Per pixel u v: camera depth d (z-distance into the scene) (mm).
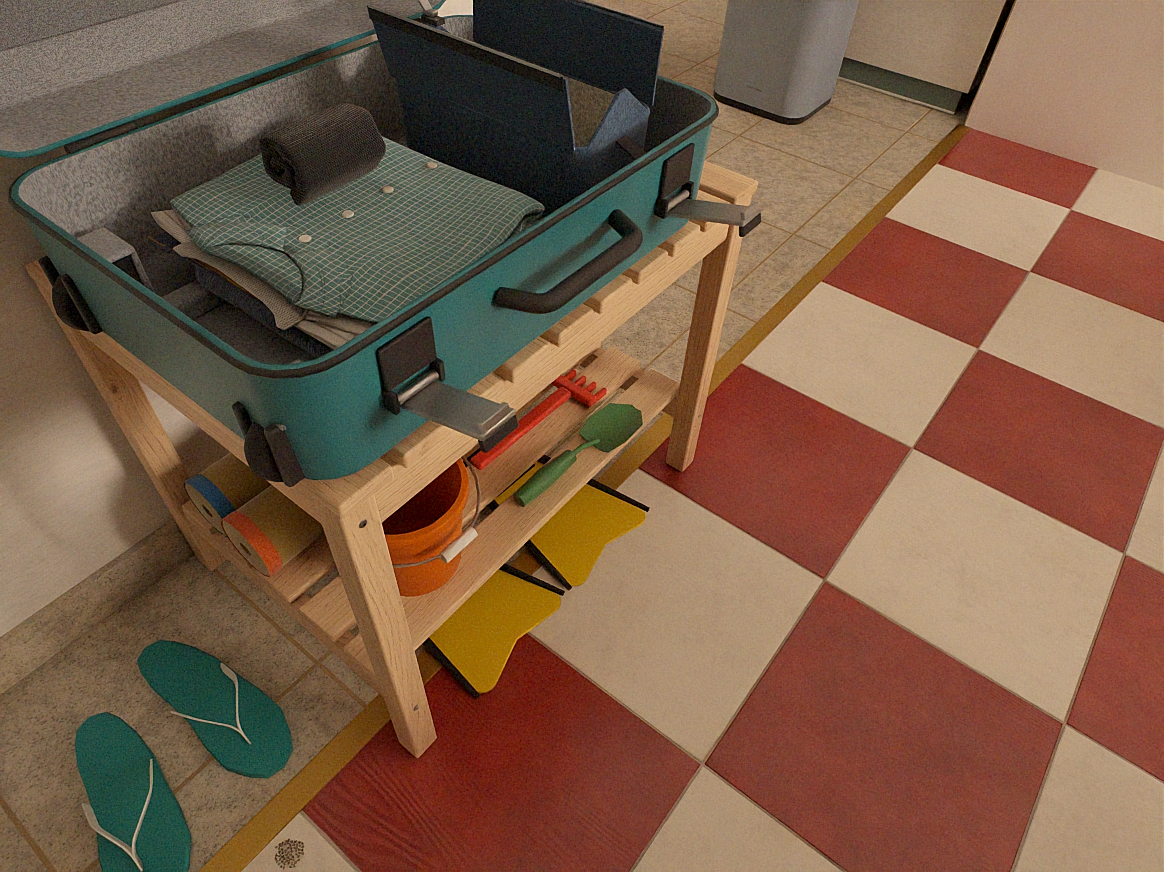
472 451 1064
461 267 596
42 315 789
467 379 613
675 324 1500
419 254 609
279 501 882
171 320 497
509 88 672
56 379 833
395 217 648
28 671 973
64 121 650
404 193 671
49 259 625
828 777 925
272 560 868
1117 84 1870
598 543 1135
